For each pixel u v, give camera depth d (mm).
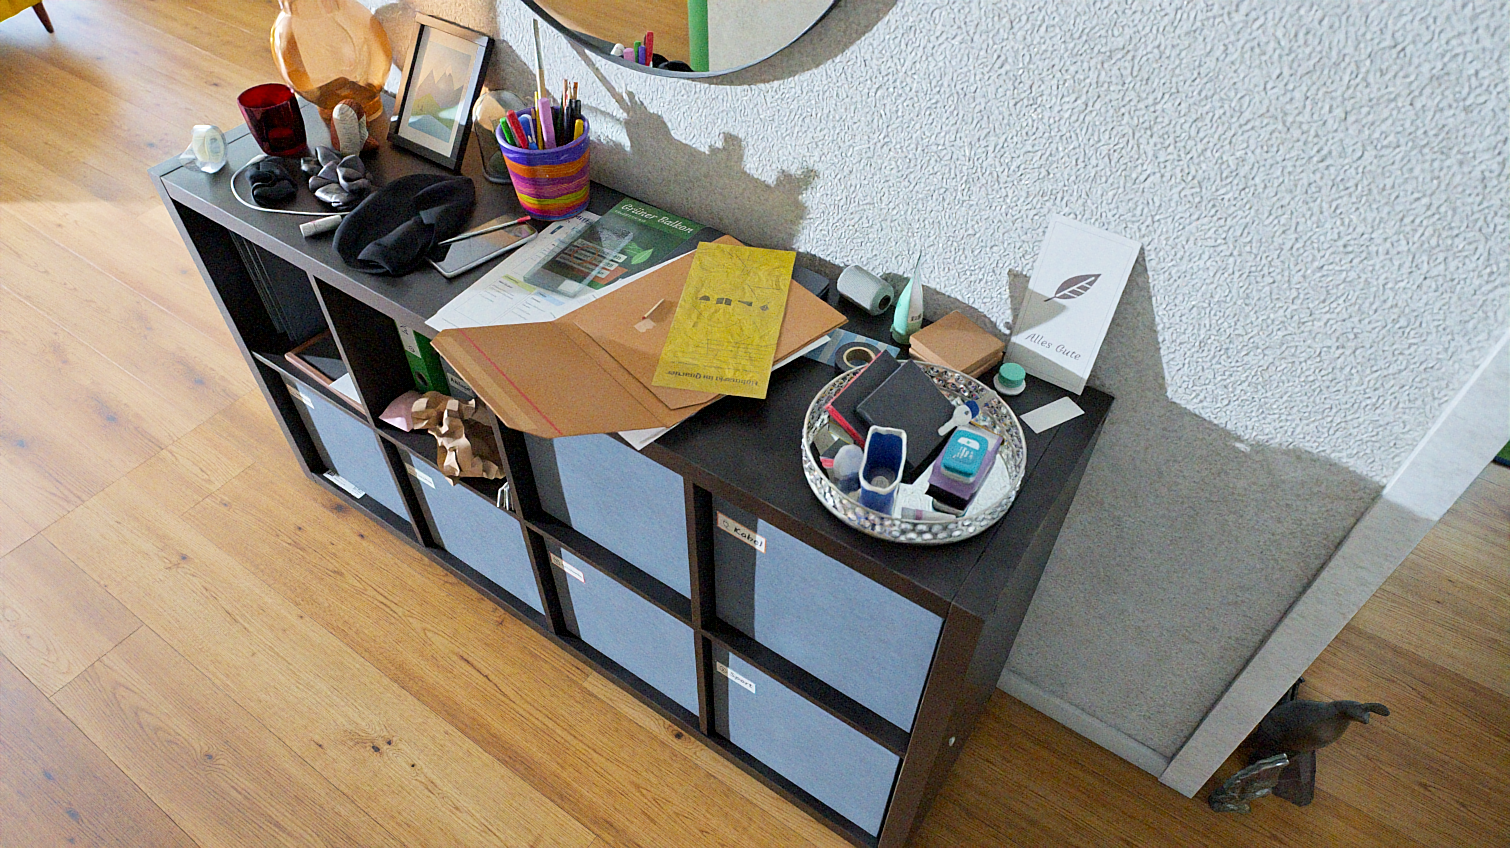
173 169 1507
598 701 1707
